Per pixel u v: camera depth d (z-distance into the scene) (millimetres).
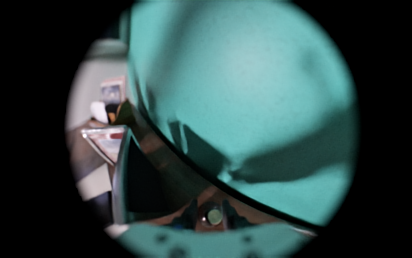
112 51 166
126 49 215
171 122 196
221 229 93
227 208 63
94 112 152
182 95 128
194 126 146
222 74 78
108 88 175
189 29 63
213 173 195
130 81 379
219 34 55
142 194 55
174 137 229
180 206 118
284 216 122
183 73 105
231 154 126
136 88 313
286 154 74
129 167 55
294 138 63
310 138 51
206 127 130
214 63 76
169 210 99
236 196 197
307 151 57
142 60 162
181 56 91
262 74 58
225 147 126
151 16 67
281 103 59
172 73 117
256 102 73
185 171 185
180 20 59
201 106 116
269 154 88
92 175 72
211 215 59
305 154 59
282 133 69
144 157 110
